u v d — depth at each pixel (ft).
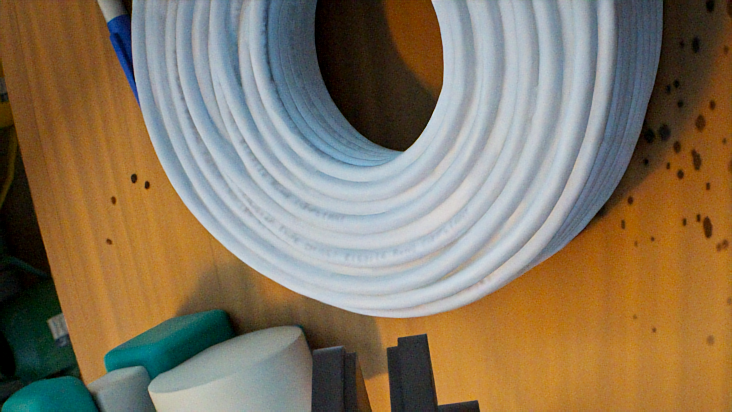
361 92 0.905
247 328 1.161
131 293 1.242
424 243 0.747
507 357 0.988
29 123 1.174
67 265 1.286
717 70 0.729
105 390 0.994
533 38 0.615
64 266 1.290
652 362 0.905
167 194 1.110
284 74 0.797
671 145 0.784
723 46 0.716
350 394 0.401
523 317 0.952
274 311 1.122
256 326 1.151
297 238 0.813
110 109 1.085
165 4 0.747
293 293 1.091
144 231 1.165
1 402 5.802
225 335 1.144
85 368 1.393
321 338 1.106
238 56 0.765
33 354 5.069
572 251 0.885
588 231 0.866
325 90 0.858
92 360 1.372
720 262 0.817
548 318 0.938
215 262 1.129
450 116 0.677
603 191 0.765
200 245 1.127
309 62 0.842
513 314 0.956
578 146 0.652
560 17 0.608
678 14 0.720
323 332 1.099
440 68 0.851
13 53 1.122
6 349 5.331
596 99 0.630
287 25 0.788
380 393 1.105
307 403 0.998
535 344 0.962
